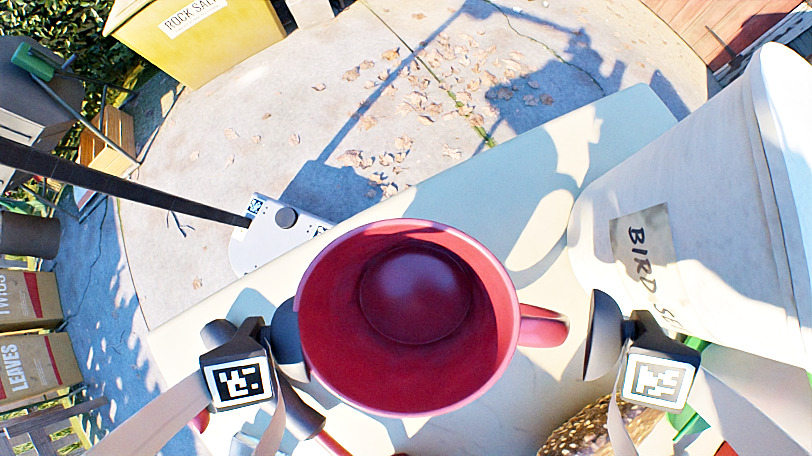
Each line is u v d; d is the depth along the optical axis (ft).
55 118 1.942
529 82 3.246
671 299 0.285
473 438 0.542
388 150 3.195
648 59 3.251
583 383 0.546
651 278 0.316
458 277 0.596
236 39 3.177
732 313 0.184
